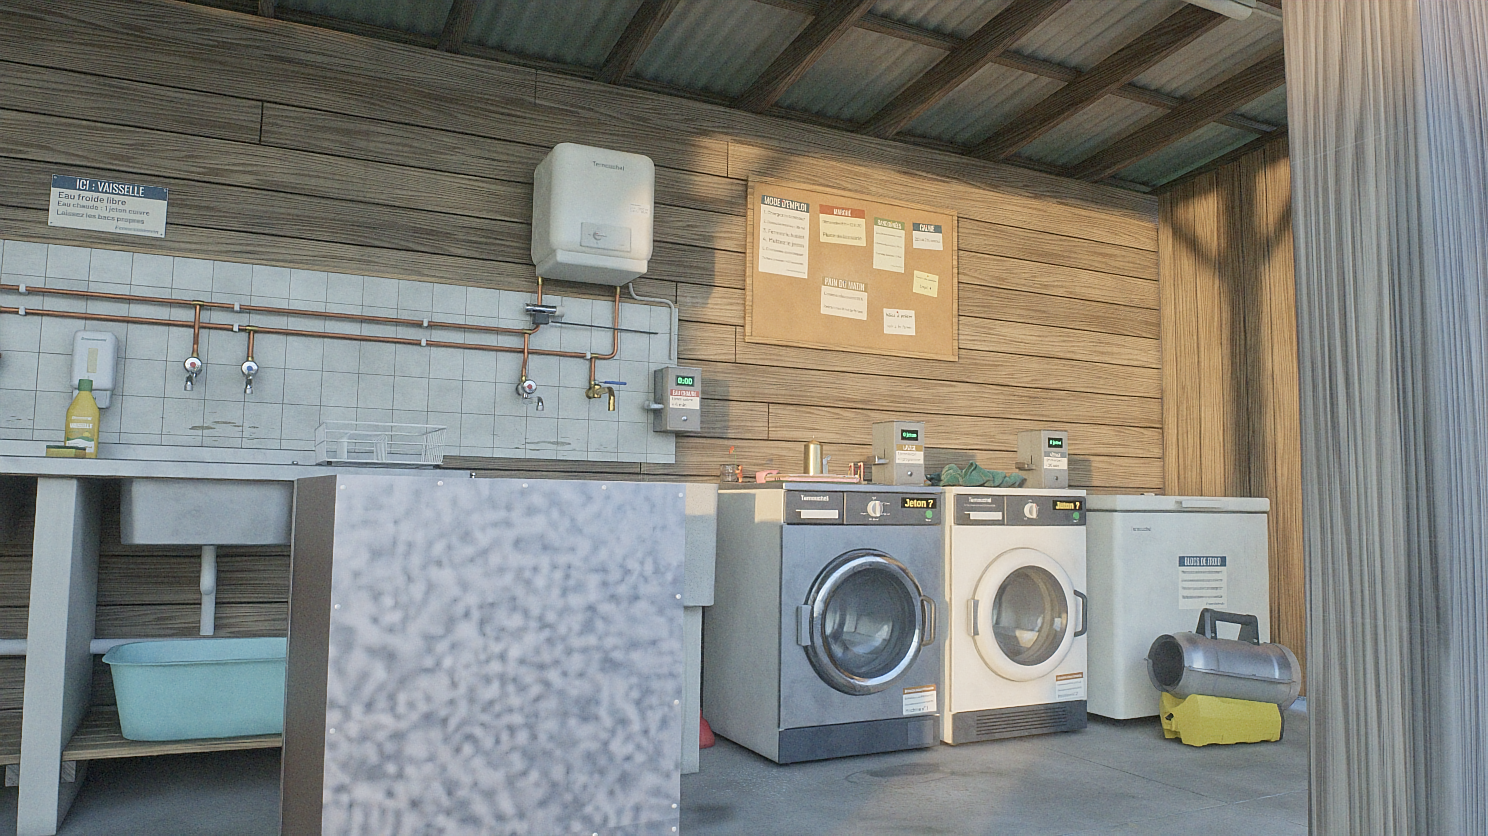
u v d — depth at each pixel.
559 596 1.719
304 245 3.180
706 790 2.846
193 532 2.528
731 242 3.844
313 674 1.662
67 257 2.881
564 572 1.726
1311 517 0.850
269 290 3.115
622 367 3.606
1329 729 0.823
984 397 4.322
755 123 3.973
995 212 4.425
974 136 4.633
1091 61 4.014
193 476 2.466
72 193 2.902
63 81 2.915
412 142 3.350
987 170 4.473
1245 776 3.043
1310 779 0.835
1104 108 4.417
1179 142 4.740
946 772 3.075
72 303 2.879
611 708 1.750
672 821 1.791
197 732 2.511
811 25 3.592
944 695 3.430
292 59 3.238
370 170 3.283
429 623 1.610
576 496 1.747
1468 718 0.750
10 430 2.790
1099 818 2.624
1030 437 3.796
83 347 2.805
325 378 3.169
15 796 2.599
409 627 1.594
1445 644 0.747
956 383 4.262
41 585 2.342
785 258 3.927
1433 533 0.759
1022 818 2.621
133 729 2.470
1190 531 3.920
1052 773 3.072
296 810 1.764
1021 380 4.417
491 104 3.476
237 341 3.065
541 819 1.676
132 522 2.473
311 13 3.459
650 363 3.653
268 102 3.172
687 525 3.012
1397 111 0.800
